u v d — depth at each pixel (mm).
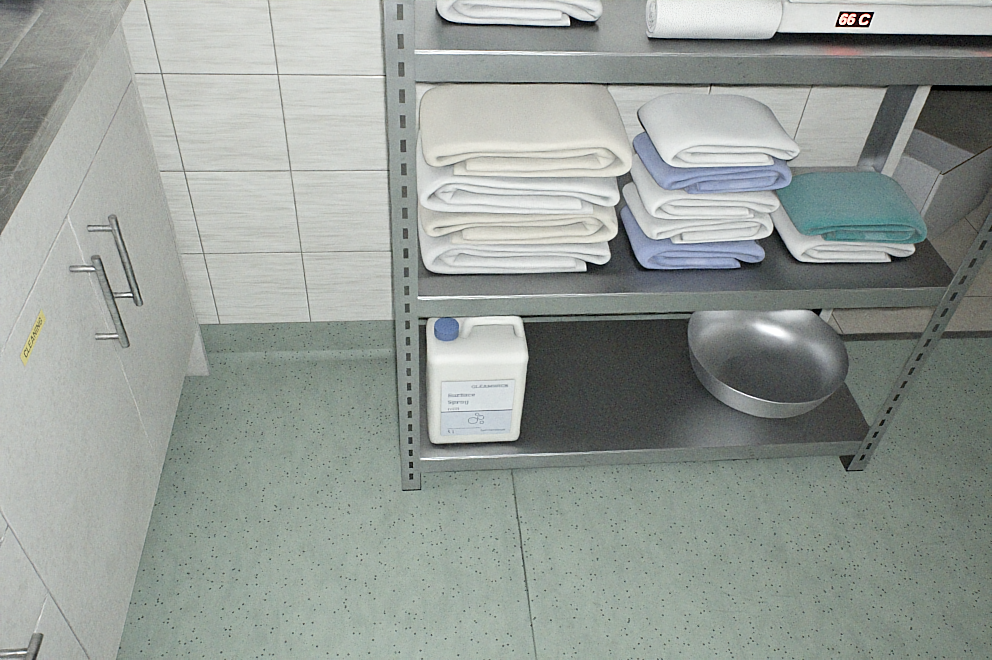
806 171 1723
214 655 1449
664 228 1405
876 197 1480
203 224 1714
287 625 1496
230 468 1738
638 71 1128
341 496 1703
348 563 1593
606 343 1930
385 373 1960
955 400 1998
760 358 1914
